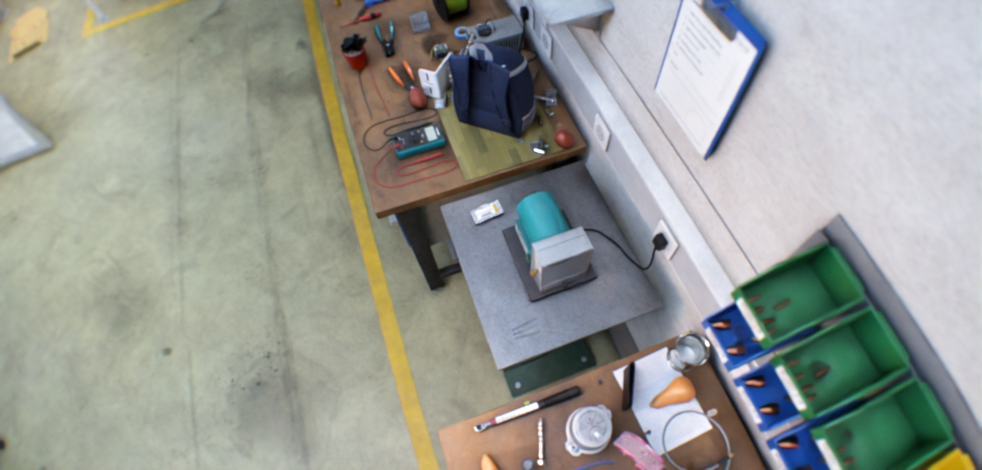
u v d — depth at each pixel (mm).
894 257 676
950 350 619
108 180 2772
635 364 1249
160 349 2272
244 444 2066
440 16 2027
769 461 1210
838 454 686
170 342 2290
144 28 3457
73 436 2056
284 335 2308
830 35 663
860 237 730
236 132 2920
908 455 663
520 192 1553
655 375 1321
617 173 1441
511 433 1258
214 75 3168
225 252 2526
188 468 2010
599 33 1365
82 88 3173
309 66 3177
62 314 2356
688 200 1210
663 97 1119
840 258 757
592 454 1229
